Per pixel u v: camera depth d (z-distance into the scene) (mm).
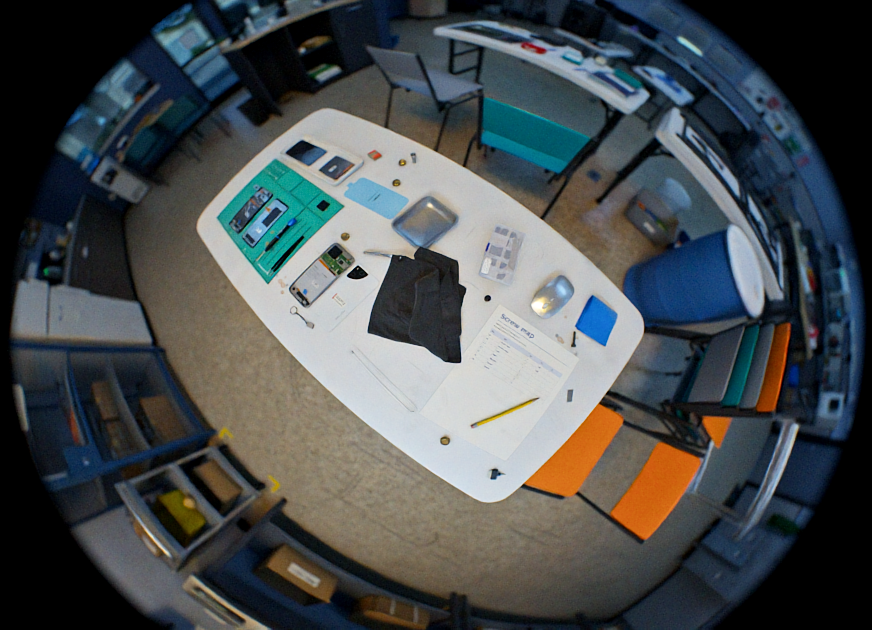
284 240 484
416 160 502
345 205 492
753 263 484
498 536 1106
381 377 462
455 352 462
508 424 453
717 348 535
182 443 831
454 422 454
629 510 498
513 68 1427
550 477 709
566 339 467
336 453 1157
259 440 1157
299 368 1195
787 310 674
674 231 1120
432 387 461
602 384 459
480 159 1296
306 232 485
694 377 671
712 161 505
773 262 443
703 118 1426
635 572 999
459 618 809
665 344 1200
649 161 1329
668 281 857
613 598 954
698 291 686
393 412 457
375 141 509
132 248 1288
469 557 1089
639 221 1199
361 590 845
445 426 453
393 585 1056
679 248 805
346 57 1148
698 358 719
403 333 464
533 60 600
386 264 480
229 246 488
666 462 500
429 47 1475
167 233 1284
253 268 482
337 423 1171
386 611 706
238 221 482
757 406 266
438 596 1042
